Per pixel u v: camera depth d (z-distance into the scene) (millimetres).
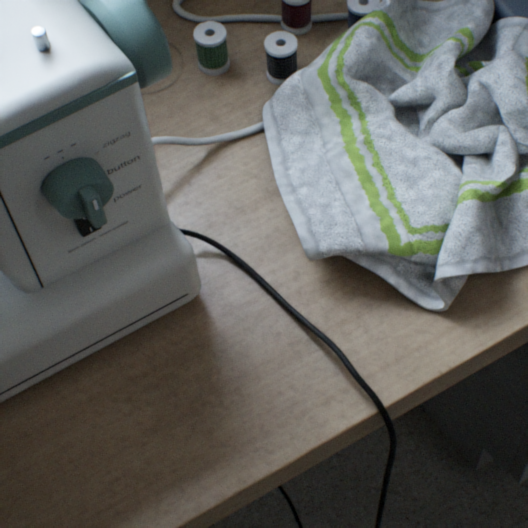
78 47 756
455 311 977
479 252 953
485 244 958
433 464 1750
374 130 1016
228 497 914
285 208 1027
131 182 855
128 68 767
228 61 1094
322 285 992
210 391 953
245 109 1075
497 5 1067
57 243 866
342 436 941
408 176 994
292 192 999
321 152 1026
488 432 1604
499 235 987
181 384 957
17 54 754
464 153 1013
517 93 986
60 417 948
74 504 915
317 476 1749
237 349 969
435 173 992
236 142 1059
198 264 1005
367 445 1767
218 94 1083
